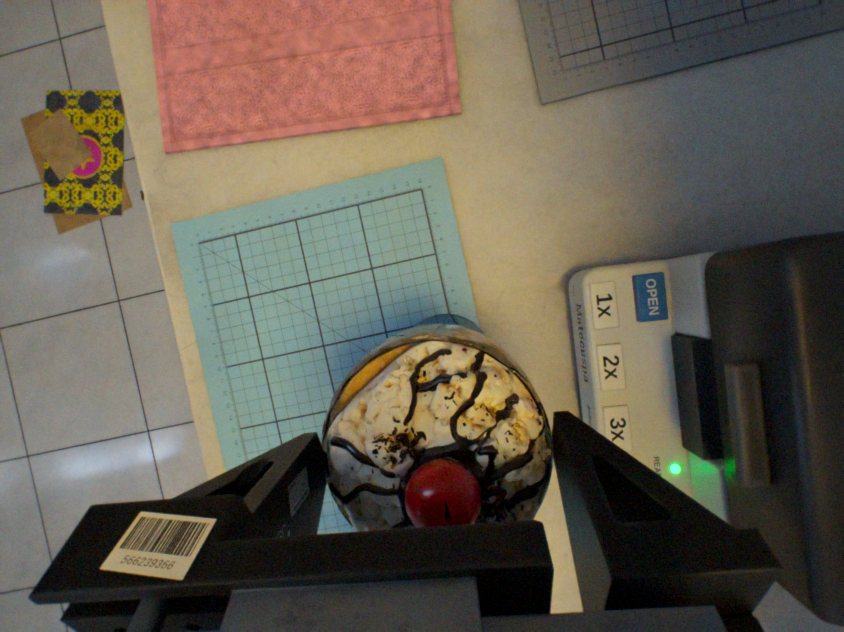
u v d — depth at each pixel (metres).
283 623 0.065
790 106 0.305
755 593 0.087
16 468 1.338
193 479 1.294
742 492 0.223
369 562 0.068
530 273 0.321
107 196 1.293
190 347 0.343
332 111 0.325
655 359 0.273
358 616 0.065
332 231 0.329
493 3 0.319
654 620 0.064
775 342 0.188
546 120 0.318
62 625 1.337
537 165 0.319
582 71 0.312
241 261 0.335
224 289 0.336
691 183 0.311
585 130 0.316
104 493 1.317
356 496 0.113
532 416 0.120
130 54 0.341
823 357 0.179
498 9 0.319
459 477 0.101
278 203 0.331
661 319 0.268
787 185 0.306
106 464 1.315
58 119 1.298
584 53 0.312
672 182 0.312
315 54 0.325
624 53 0.310
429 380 0.120
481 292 0.324
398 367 0.122
